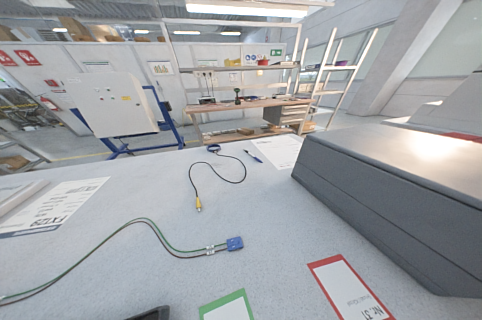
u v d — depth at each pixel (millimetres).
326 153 255
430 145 216
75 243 256
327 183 276
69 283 203
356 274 196
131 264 221
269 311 169
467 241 133
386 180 180
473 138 495
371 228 219
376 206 202
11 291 198
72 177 454
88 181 429
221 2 1139
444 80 2603
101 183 416
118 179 431
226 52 2856
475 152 191
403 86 3122
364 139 248
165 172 454
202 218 291
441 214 143
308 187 336
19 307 183
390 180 176
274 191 351
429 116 718
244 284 192
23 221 306
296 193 341
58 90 2584
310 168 309
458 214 133
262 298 179
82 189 396
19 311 179
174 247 241
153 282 199
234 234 257
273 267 208
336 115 3868
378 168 185
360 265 205
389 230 195
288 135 701
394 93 3293
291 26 1705
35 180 415
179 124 3667
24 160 1896
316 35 4688
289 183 376
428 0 2241
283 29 5996
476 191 130
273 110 2067
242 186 374
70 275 212
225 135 2359
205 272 207
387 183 180
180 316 169
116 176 447
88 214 315
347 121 3296
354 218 242
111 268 217
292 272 202
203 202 330
